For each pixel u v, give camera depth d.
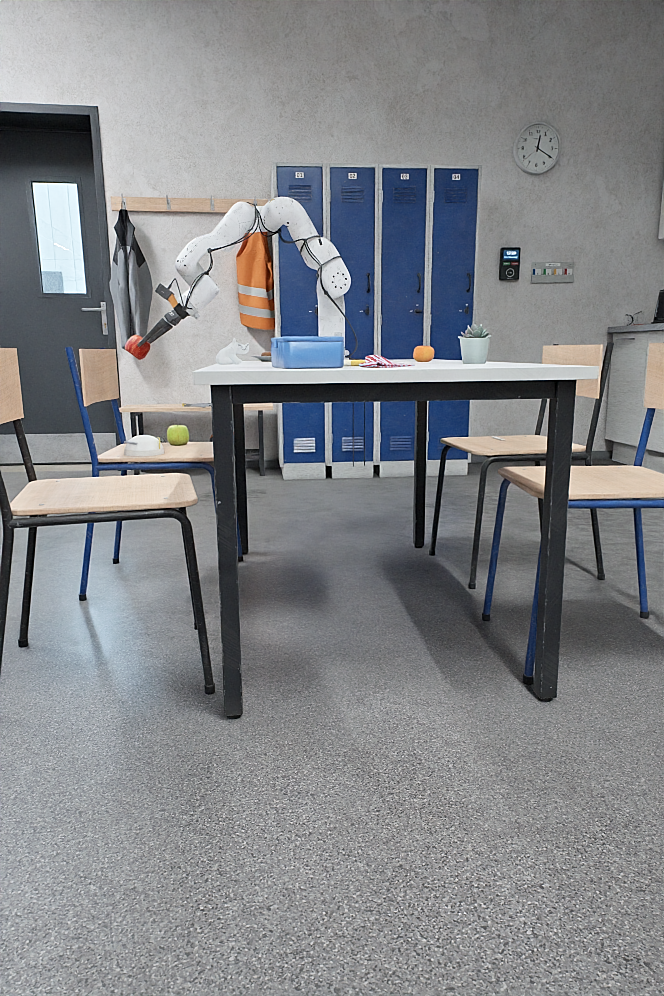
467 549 2.877
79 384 2.207
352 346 4.334
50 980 0.934
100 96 4.381
